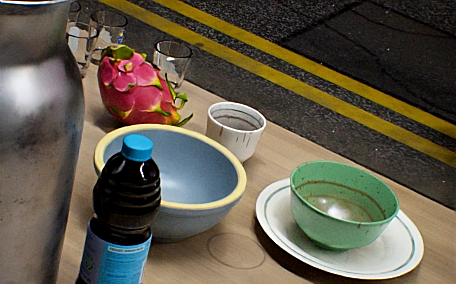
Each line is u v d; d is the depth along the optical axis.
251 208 1.078
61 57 0.745
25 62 0.713
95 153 0.972
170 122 1.170
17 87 0.710
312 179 1.071
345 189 1.082
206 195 1.033
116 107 1.128
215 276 0.960
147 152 0.808
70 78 0.751
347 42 3.579
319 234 1.002
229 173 1.017
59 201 0.783
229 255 0.995
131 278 0.853
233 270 0.975
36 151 0.730
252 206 1.082
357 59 3.465
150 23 3.346
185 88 1.290
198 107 1.253
